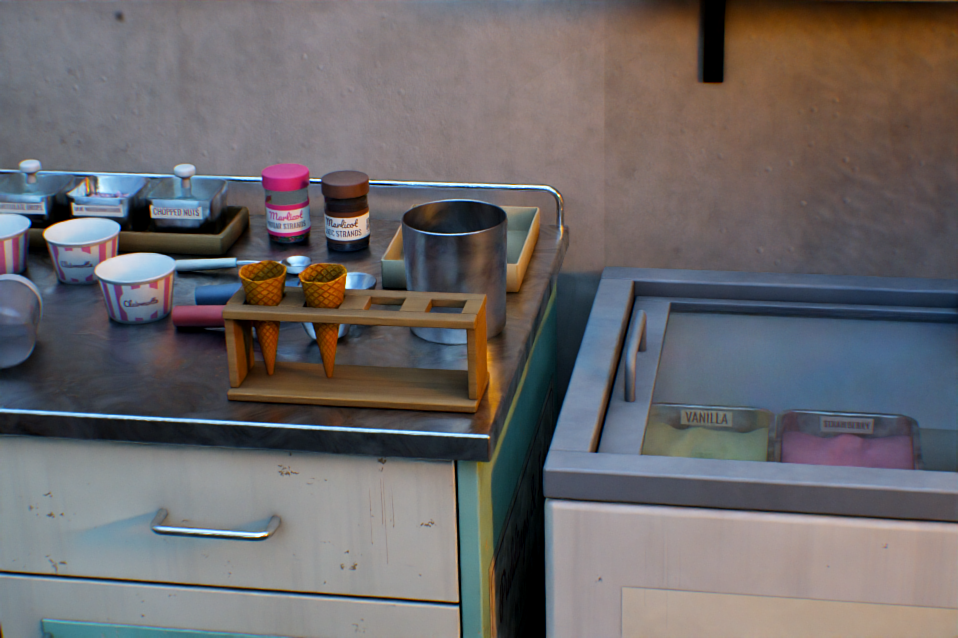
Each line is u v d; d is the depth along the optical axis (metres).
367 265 2.245
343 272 1.879
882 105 2.297
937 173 2.317
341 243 2.281
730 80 2.319
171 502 1.919
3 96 2.503
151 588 1.964
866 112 2.304
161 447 1.896
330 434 1.838
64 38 2.455
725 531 1.863
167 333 2.068
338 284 1.859
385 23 2.369
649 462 1.877
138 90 2.465
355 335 2.047
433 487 1.857
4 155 2.536
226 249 2.294
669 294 2.342
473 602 1.900
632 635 1.928
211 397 1.908
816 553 1.855
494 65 2.365
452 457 1.823
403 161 2.437
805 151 2.336
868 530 1.835
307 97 2.426
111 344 2.043
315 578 1.923
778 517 1.849
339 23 2.380
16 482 1.943
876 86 2.289
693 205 2.389
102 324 2.097
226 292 2.118
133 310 2.084
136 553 1.951
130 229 2.321
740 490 1.843
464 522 1.866
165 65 2.444
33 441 1.920
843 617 1.876
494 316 2.018
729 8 2.285
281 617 1.949
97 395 1.921
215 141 2.473
